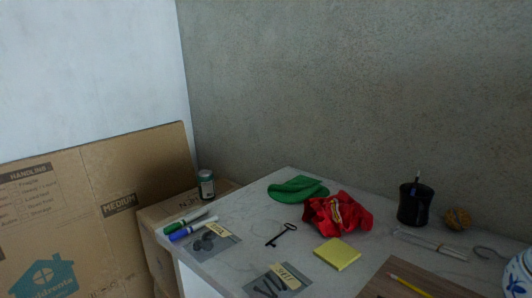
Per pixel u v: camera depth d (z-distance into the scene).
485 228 0.758
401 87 0.794
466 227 0.729
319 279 0.627
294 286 0.595
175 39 1.400
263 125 1.202
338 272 0.643
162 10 1.327
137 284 1.411
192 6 1.282
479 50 0.659
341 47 0.876
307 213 0.802
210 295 0.967
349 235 0.757
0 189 1.034
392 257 0.676
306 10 0.917
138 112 1.357
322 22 0.893
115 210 1.304
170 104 1.459
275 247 0.727
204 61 1.339
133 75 1.303
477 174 0.733
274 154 1.209
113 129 1.296
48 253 1.150
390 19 0.762
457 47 0.684
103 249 1.287
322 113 0.991
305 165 1.112
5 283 1.074
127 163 1.317
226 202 0.933
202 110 1.466
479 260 0.659
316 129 1.028
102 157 1.244
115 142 1.273
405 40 0.753
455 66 0.697
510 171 0.687
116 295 1.348
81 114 1.196
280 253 0.706
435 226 0.776
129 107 1.323
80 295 1.245
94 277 1.275
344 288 0.602
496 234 0.738
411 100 0.786
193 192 1.296
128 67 1.281
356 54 0.851
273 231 0.786
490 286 0.594
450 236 0.737
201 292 0.935
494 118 0.677
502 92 0.654
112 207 1.293
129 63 1.280
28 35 1.031
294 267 0.662
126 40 1.251
